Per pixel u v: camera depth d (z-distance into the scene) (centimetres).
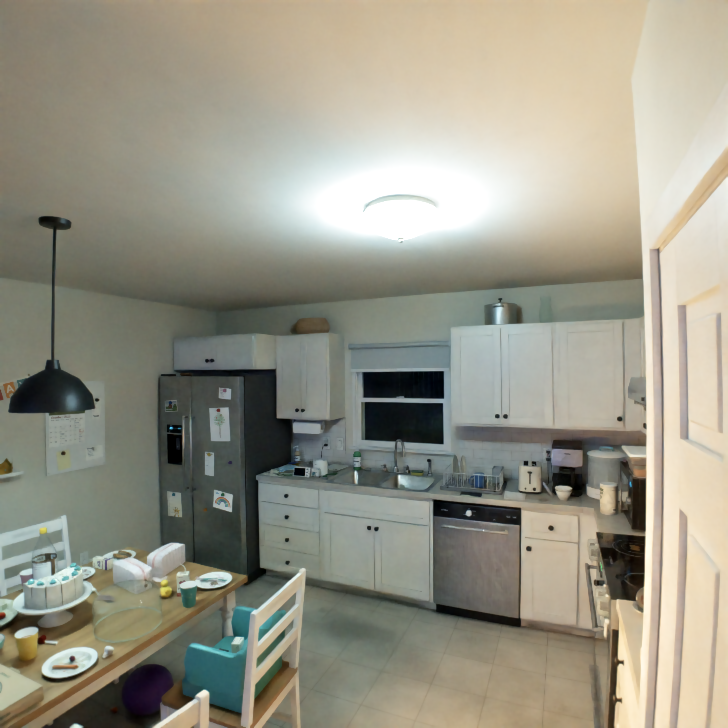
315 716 220.4
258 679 164.0
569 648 272.0
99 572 224.3
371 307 403.0
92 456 340.4
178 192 156.5
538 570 287.7
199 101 102.6
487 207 176.1
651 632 78.0
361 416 410.7
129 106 103.1
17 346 291.9
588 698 226.7
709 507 53.0
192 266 269.2
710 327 53.7
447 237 217.0
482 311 363.5
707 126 45.5
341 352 407.4
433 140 123.3
